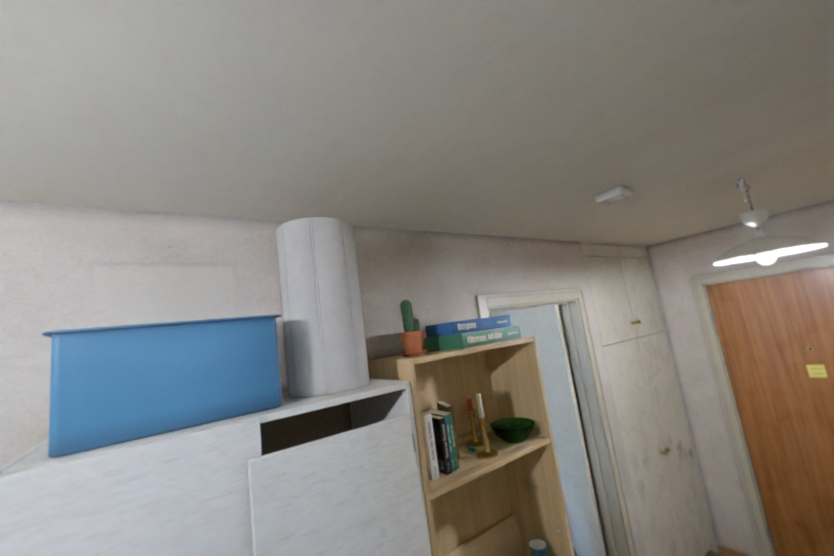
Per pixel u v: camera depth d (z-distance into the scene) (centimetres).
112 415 66.1
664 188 151.9
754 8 60.5
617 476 212.5
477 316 176.0
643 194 156.4
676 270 285.8
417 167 102.4
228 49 54.8
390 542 82.1
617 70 71.7
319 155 88.9
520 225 180.9
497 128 87.3
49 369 89.2
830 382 220.3
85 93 59.7
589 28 60.1
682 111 90.9
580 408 226.8
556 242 228.5
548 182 127.4
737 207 204.6
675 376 286.1
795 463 233.4
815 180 170.3
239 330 81.6
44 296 91.3
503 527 153.6
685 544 242.9
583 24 59.1
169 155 80.5
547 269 217.0
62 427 62.0
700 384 274.3
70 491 57.5
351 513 79.1
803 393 229.8
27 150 72.3
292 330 99.1
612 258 266.7
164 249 108.0
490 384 169.0
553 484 143.2
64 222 96.4
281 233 104.7
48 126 66.2
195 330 76.6
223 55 55.8
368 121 77.7
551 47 63.2
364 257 146.7
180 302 107.6
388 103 72.5
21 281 89.6
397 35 56.4
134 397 68.5
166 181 91.6
